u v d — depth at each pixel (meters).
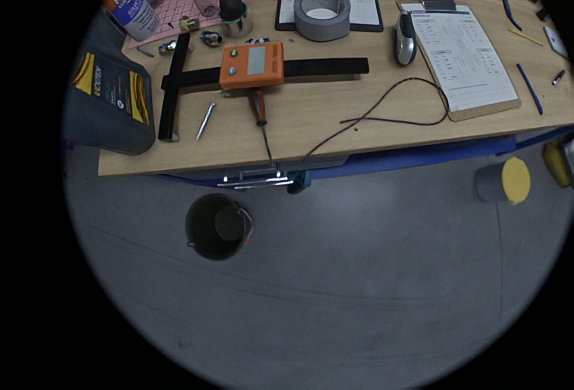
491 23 0.455
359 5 0.436
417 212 1.206
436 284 1.100
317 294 1.084
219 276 1.088
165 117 0.323
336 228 1.177
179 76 0.342
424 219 1.196
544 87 0.415
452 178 1.259
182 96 0.378
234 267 1.106
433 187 1.243
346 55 0.406
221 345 0.972
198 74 0.343
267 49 0.329
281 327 1.026
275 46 0.331
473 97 0.389
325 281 1.104
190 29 0.406
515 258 1.126
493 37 0.442
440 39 0.421
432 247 1.156
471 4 0.468
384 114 0.378
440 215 1.203
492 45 0.430
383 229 1.180
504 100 0.391
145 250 1.094
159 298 1.021
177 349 0.931
